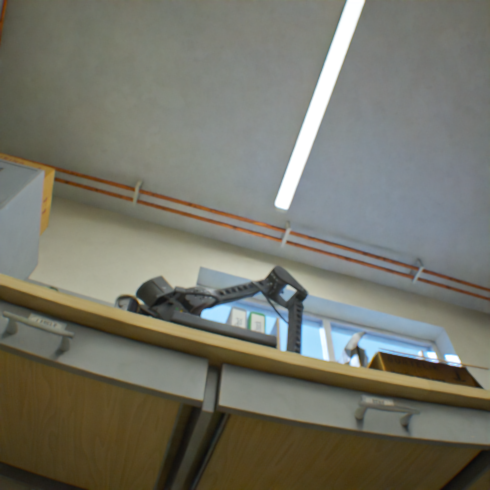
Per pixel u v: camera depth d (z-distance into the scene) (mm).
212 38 1930
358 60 1955
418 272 2431
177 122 2141
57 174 2292
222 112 2110
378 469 819
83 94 2071
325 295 2310
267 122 2128
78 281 1837
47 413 763
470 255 2462
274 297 1397
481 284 2564
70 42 1937
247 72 2008
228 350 766
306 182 2279
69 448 820
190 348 767
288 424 711
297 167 2170
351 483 847
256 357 773
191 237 2412
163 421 750
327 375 792
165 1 1844
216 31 1913
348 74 1992
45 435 803
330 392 782
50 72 2012
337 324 2318
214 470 828
